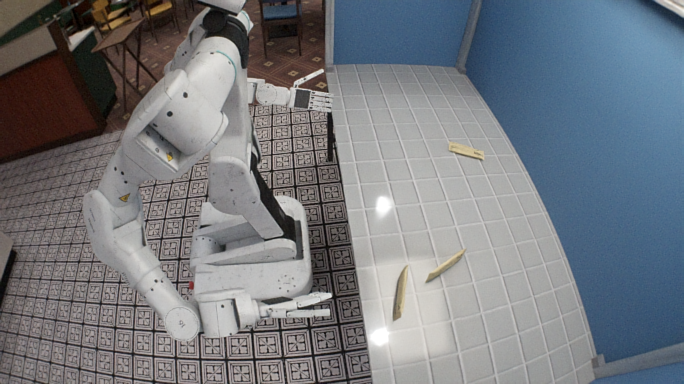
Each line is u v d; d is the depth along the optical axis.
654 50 0.431
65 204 1.806
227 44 0.516
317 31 3.391
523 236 0.967
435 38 1.459
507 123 1.260
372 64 1.573
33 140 2.036
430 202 1.045
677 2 0.314
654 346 0.451
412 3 1.283
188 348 1.331
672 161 0.441
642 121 0.527
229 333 0.550
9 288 1.294
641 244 0.555
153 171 0.460
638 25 0.456
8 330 1.112
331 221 1.840
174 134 0.438
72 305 1.346
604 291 0.693
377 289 0.859
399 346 0.757
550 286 0.847
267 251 1.194
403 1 1.273
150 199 1.881
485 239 0.960
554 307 0.800
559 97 0.882
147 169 0.453
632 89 0.541
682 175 0.413
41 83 1.628
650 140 0.508
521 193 1.083
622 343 0.572
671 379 0.304
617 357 0.578
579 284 0.824
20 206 1.749
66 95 1.831
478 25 1.329
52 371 1.052
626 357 0.542
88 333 1.264
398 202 1.041
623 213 0.632
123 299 1.440
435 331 0.781
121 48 3.497
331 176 2.042
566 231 0.914
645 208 0.543
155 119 0.406
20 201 1.782
